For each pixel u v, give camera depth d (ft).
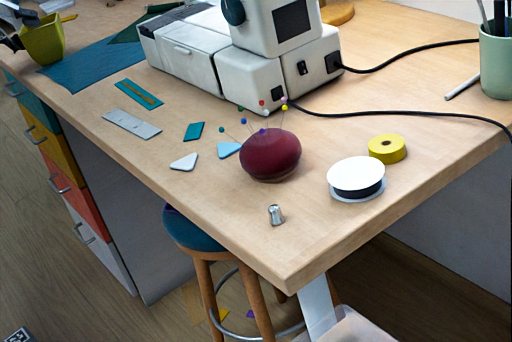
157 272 5.620
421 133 2.740
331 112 2.960
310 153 2.705
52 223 6.908
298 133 2.844
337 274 5.792
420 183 2.465
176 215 3.990
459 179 4.622
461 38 3.477
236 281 5.849
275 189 2.529
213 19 3.365
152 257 5.510
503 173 4.245
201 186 2.605
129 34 4.197
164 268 5.661
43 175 7.780
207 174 2.669
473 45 3.391
